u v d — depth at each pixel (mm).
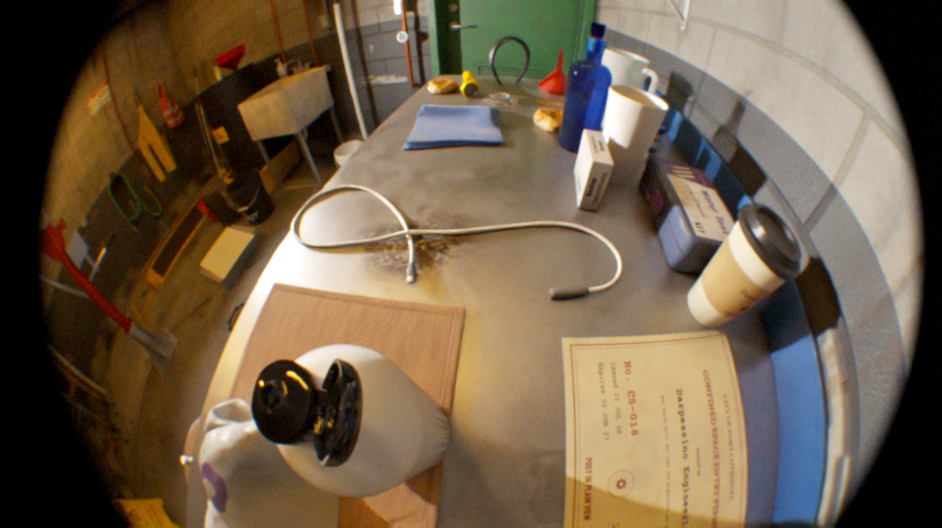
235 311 1192
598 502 144
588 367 220
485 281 280
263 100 1220
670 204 289
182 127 1606
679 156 471
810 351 127
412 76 1518
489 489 159
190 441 294
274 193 1896
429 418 114
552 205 353
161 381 784
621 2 718
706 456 148
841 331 89
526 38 1407
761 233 143
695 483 134
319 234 325
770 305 214
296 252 306
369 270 289
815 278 145
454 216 340
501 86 684
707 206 279
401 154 441
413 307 257
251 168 1530
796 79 125
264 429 52
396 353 227
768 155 228
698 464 146
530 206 351
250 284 1317
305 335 233
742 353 207
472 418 197
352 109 1840
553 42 1393
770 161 225
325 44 1381
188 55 1108
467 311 258
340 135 1935
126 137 779
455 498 154
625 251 303
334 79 1624
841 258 102
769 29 131
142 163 1146
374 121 1919
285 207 1762
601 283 276
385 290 273
